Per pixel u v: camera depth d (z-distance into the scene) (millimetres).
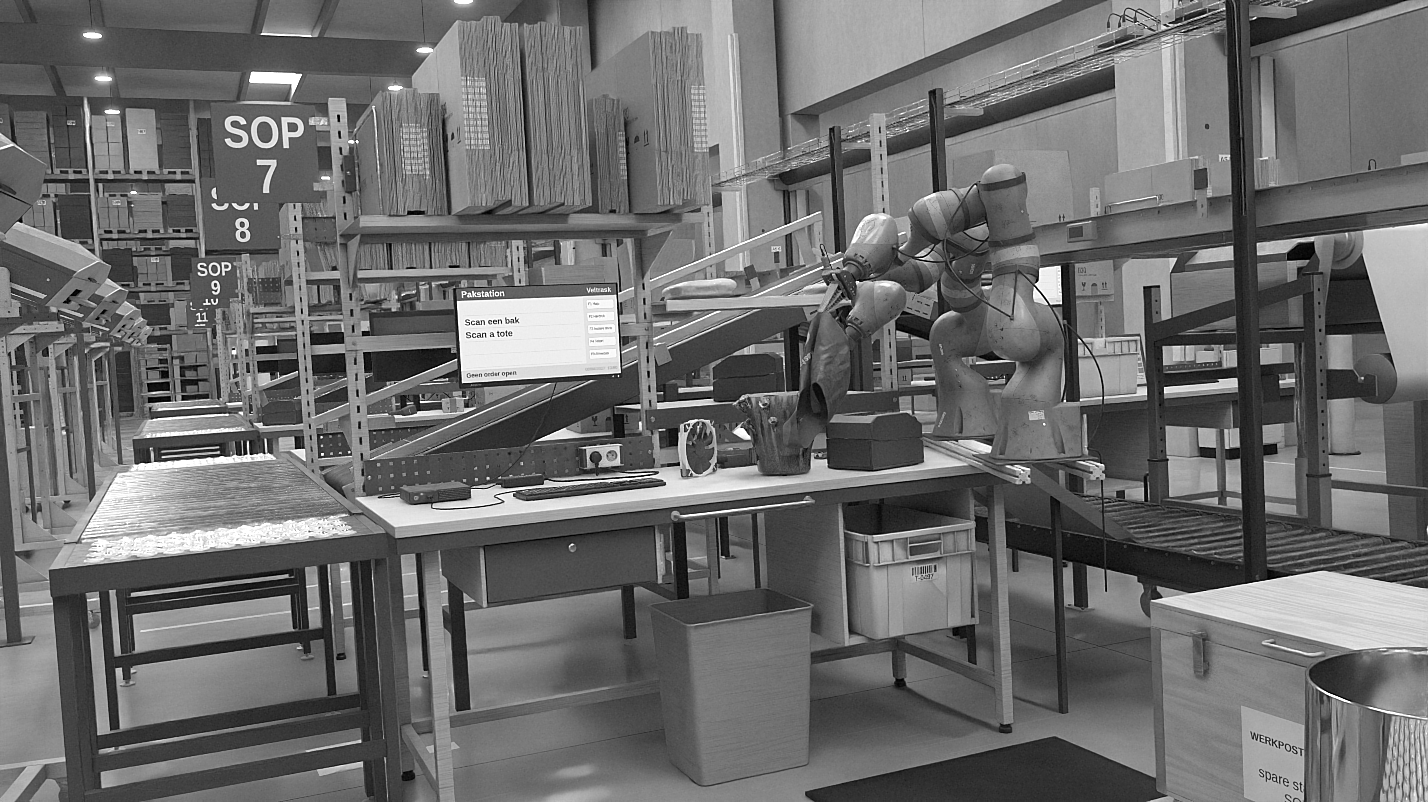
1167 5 11163
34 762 3763
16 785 3560
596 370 4029
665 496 3442
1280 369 5576
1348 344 10887
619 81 3683
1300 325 4703
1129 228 4209
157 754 3231
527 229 3942
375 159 3489
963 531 3776
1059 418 3464
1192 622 2731
